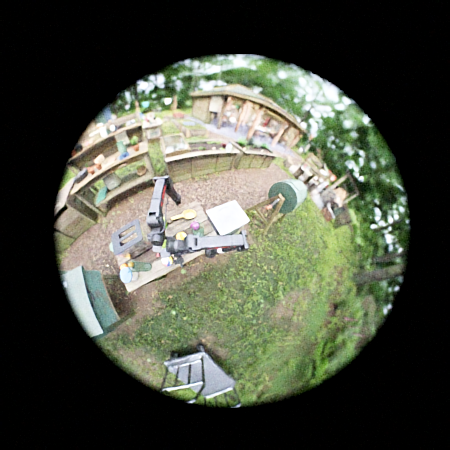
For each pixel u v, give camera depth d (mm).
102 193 804
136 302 806
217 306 1165
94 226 830
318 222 2844
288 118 2737
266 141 5273
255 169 2736
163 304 952
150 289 970
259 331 1119
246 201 2043
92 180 448
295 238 2095
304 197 1213
